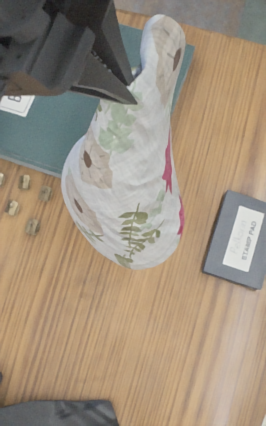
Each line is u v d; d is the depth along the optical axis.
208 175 0.582
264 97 0.605
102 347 0.539
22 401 0.525
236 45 0.623
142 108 0.264
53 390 0.528
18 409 0.507
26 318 0.547
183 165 0.585
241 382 0.527
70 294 0.552
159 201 0.368
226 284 0.552
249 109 0.601
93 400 0.521
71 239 0.567
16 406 0.508
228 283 0.553
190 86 0.609
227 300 0.548
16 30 0.164
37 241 0.567
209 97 0.605
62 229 0.569
